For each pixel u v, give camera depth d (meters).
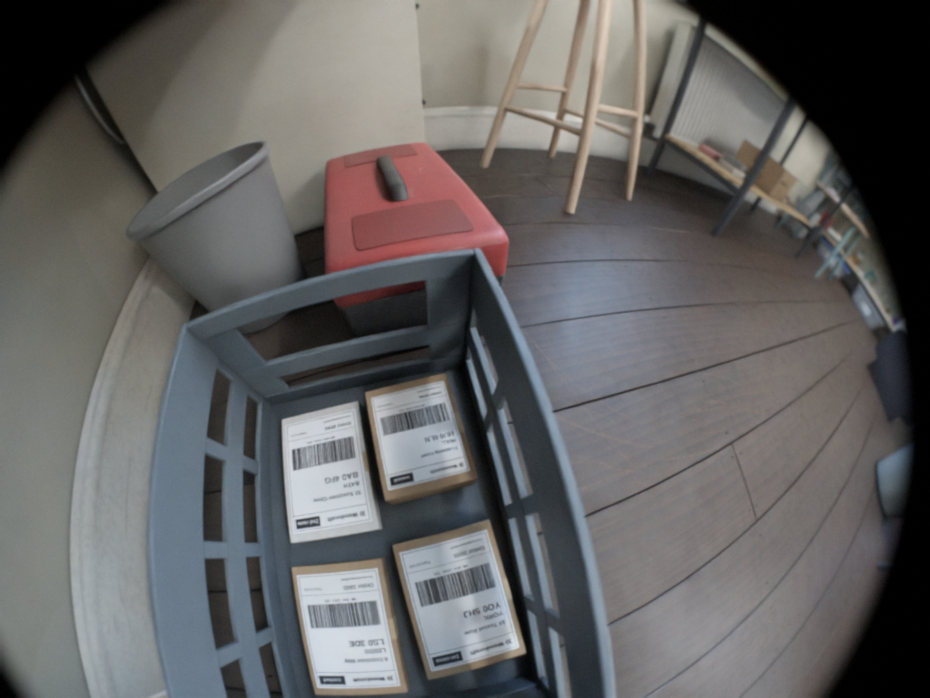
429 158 0.362
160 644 0.116
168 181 0.337
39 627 0.090
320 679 0.238
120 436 0.298
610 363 0.403
